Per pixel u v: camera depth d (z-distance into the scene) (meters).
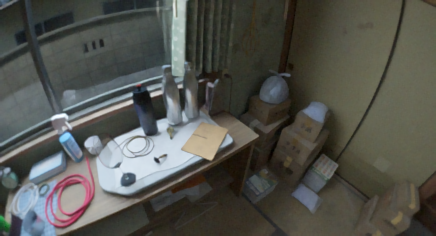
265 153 1.381
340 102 1.150
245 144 0.753
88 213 0.405
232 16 0.763
